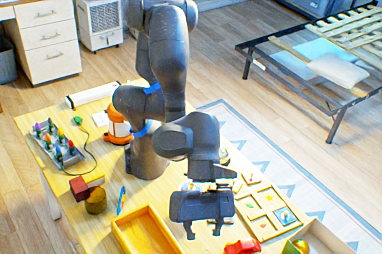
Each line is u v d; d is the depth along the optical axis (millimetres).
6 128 2686
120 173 1504
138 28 1076
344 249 1269
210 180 948
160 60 976
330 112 2513
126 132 1588
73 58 3022
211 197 966
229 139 2780
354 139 2900
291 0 4454
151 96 1260
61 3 2707
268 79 3421
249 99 3174
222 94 3197
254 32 4074
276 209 1417
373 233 2273
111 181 1471
